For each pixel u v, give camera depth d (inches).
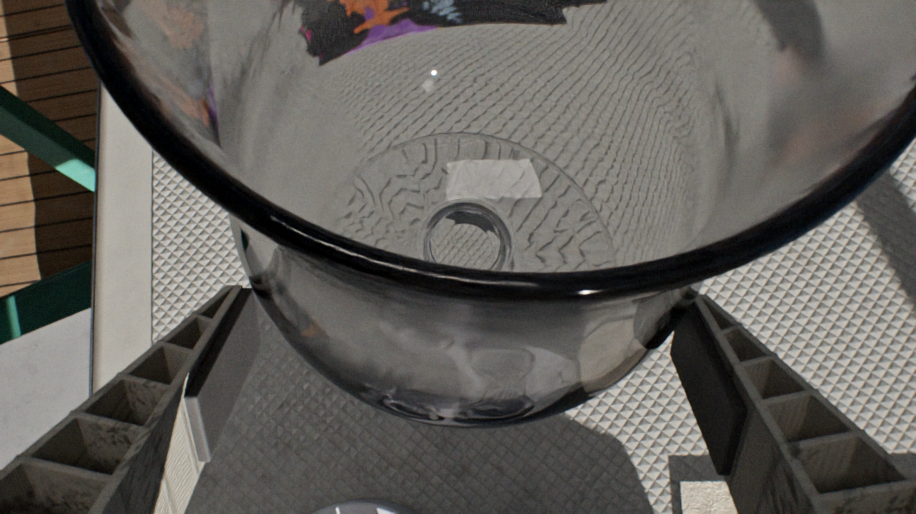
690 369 4.90
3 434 36.32
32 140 29.49
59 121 55.96
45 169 54.91
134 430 3.75
